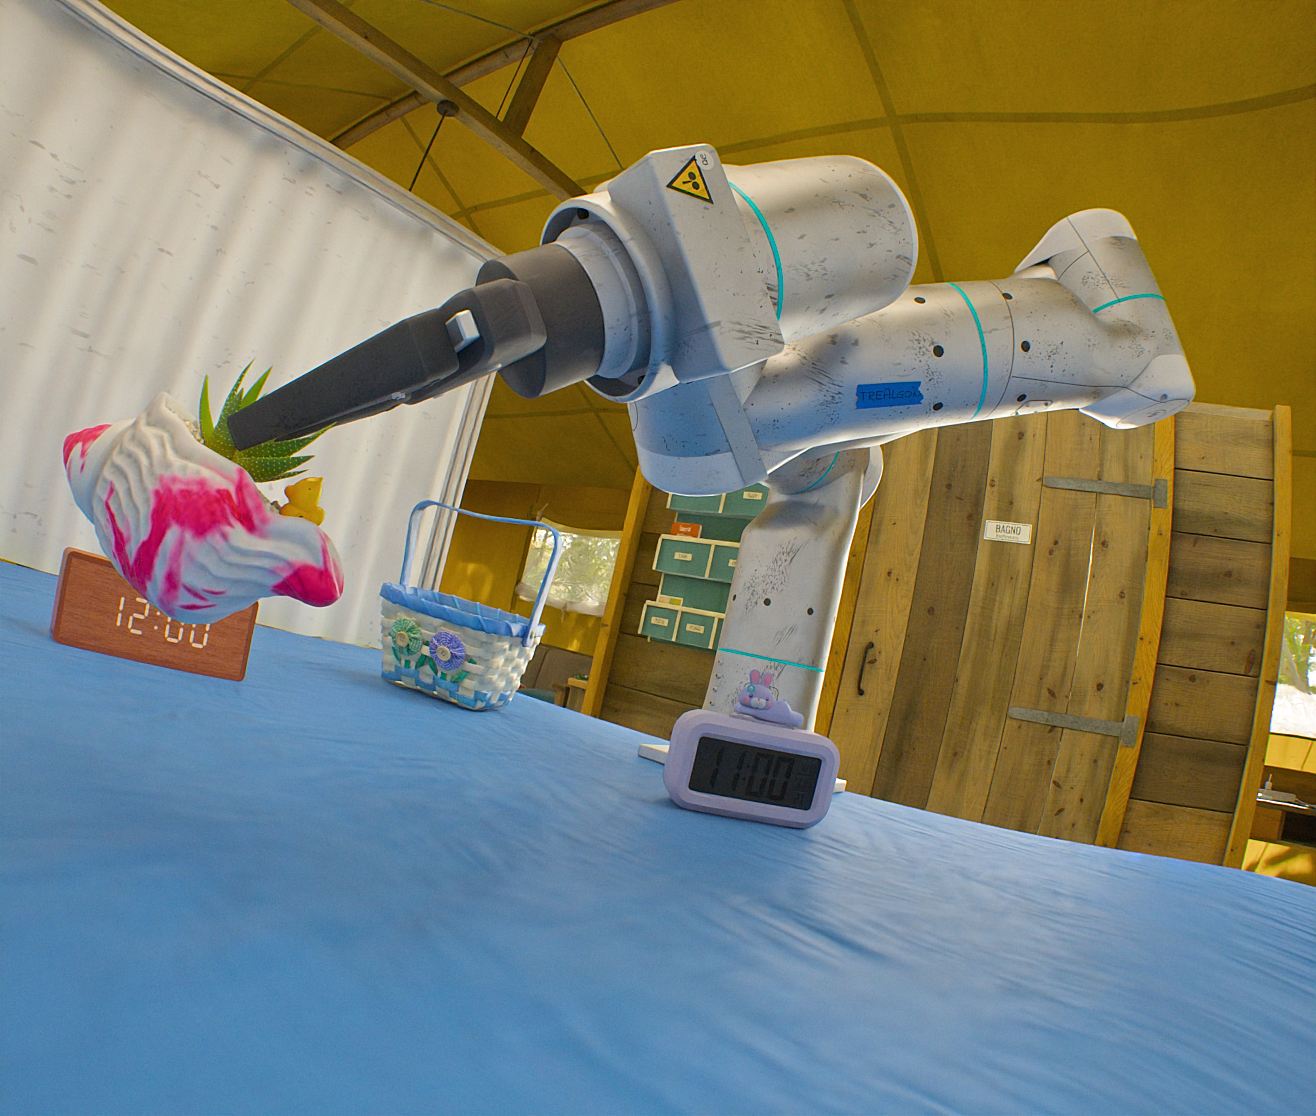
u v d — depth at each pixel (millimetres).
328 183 1120
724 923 318
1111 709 1811
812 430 480
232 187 986
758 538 812
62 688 353
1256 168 1782
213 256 985
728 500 2610
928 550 2247
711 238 283
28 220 733
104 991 126
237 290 1035
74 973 127
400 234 1260
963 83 2168
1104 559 1916
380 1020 166
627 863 388
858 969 279
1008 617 2056
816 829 585
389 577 1343
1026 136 2205
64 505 842
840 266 344
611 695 2863
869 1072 184
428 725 673
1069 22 1761
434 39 2698
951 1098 165
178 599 231
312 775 392
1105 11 1681
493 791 483
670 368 318
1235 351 2341
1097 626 1890
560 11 2580
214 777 324
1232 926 353
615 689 2858
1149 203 2109
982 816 1962
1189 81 1704
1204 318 2326
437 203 3953
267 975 166
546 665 5496
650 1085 165
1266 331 2183
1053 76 1943
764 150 2838
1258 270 2026
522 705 1031
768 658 776
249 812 295
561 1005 206
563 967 236
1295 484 2632
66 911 149
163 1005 130
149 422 231
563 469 5895
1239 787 1553
